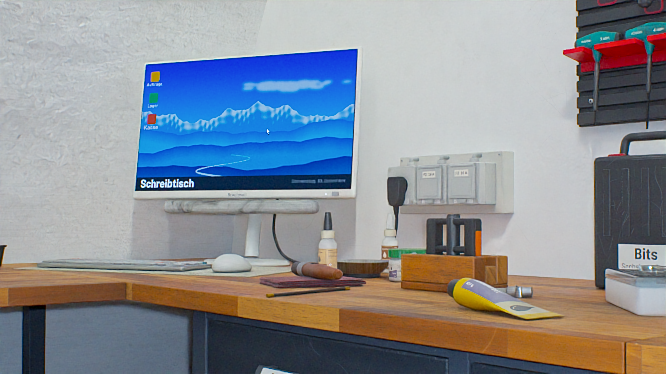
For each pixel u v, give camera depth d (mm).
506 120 1793
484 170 1737
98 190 2252
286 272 1783
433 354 1009
